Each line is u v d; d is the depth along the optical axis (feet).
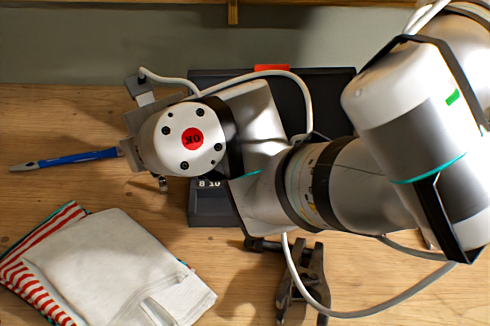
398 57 2.050
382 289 3.586
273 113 3.188
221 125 3.029
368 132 2.039
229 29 4.479
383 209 2.277
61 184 4.187
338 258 3.735
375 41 4.459
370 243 3.801
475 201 2.003
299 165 2.639
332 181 2.373
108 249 3.697
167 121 2.959
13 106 4.724
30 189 4.165
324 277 3.485
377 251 3.761
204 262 3.742
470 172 1.988
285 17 4.386
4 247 3.855
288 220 2.851
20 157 4.365
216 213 3.857
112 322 3.404
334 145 2.463
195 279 3.617
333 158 2.409
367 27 4.392
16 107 4.716
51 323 3.498
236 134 3.067
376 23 4.366
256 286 3.622
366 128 2.036
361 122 2.037
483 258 3.708
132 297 3.496
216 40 4.546
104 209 4.034
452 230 2.038
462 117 1.982
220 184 4.012
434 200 2.009
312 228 2.731
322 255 3.620
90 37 4.605
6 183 4.207
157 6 4.401
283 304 3.321
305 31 4.447
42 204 4.076
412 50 2.019
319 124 4.175
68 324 3.386
